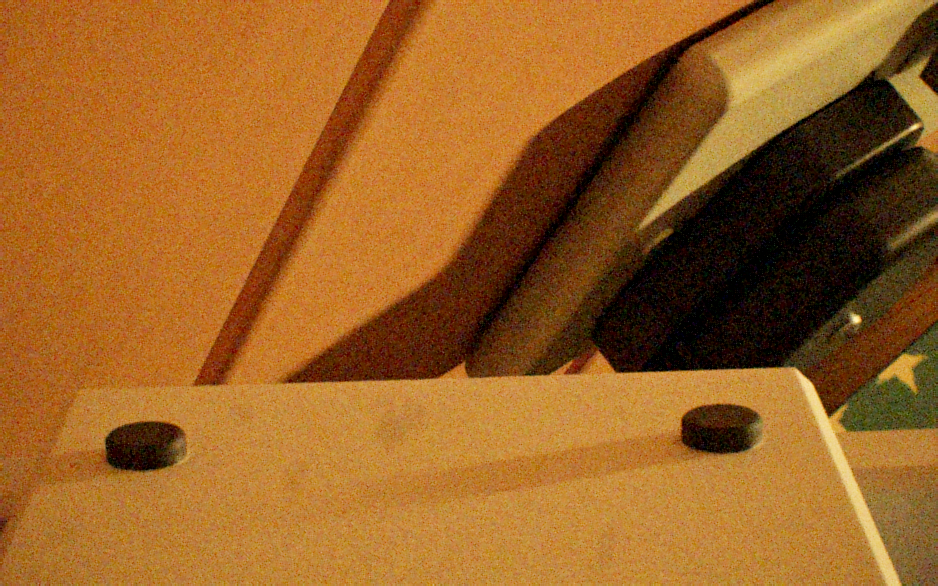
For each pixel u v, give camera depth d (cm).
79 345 23.7
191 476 17.0
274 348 29.1
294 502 16.5
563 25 25.8
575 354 36.7
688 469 16.8
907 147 34.2
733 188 33.1
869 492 19.9
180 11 18.5
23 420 24.5
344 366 32.3
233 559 15.5
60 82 18.1
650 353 34.7
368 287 29.6
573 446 17.4
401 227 28.3
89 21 17.5
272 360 29.5
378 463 17.1
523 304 34.3
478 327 35.9
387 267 29.4
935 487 19.9
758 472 16.7
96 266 22.1
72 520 16.2
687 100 29.6
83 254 21.6
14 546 15.8
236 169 22.4
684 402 18.2
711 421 17.2
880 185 32.9
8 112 17.9
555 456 17.2
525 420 17.9
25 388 23.7
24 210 19.7
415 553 15.5
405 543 15.7
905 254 32.9
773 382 18.6
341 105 24.0
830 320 33.2
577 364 45.1
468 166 28.0
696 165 30.9
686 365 34.4
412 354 34.4
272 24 20.0
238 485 16.8
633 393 18.4
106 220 21.3
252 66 20.5
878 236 32.5
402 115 24.7
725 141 30.8
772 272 33.1
